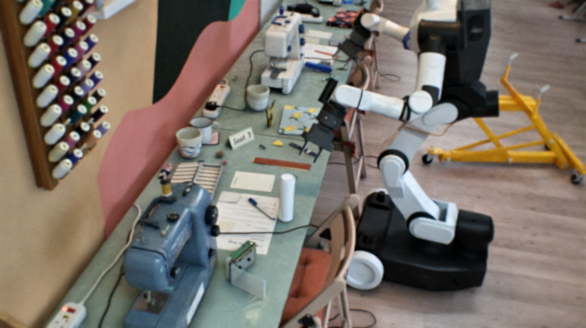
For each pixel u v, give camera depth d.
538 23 6.230
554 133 3.792
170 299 1.441
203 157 2.182
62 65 1.230
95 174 1.652
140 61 1.948
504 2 6.869
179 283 1.491
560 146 3.647
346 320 2.274
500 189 3.392
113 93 1.790
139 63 1.943
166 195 1.478
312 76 2.872
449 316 2.517
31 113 1.242
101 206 1.720
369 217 2.794
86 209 1.629
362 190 3.321
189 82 2.464
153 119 2.139
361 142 3.306
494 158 3.574
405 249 2.635
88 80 1.363
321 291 1.639
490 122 4.126
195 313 1.495
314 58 3.065
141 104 2.012
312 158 2.211
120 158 1.912
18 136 1.263
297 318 1.708
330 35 3.394
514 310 2.559
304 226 1.835
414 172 3.509
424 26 1.953
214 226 1.562
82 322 1.465
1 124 1.197
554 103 4.464
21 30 1.147
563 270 2.800
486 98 2.237
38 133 1.269
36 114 1.247
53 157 1.303
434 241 2.693
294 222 1.871
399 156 2.452
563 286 2.702
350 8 3.875
